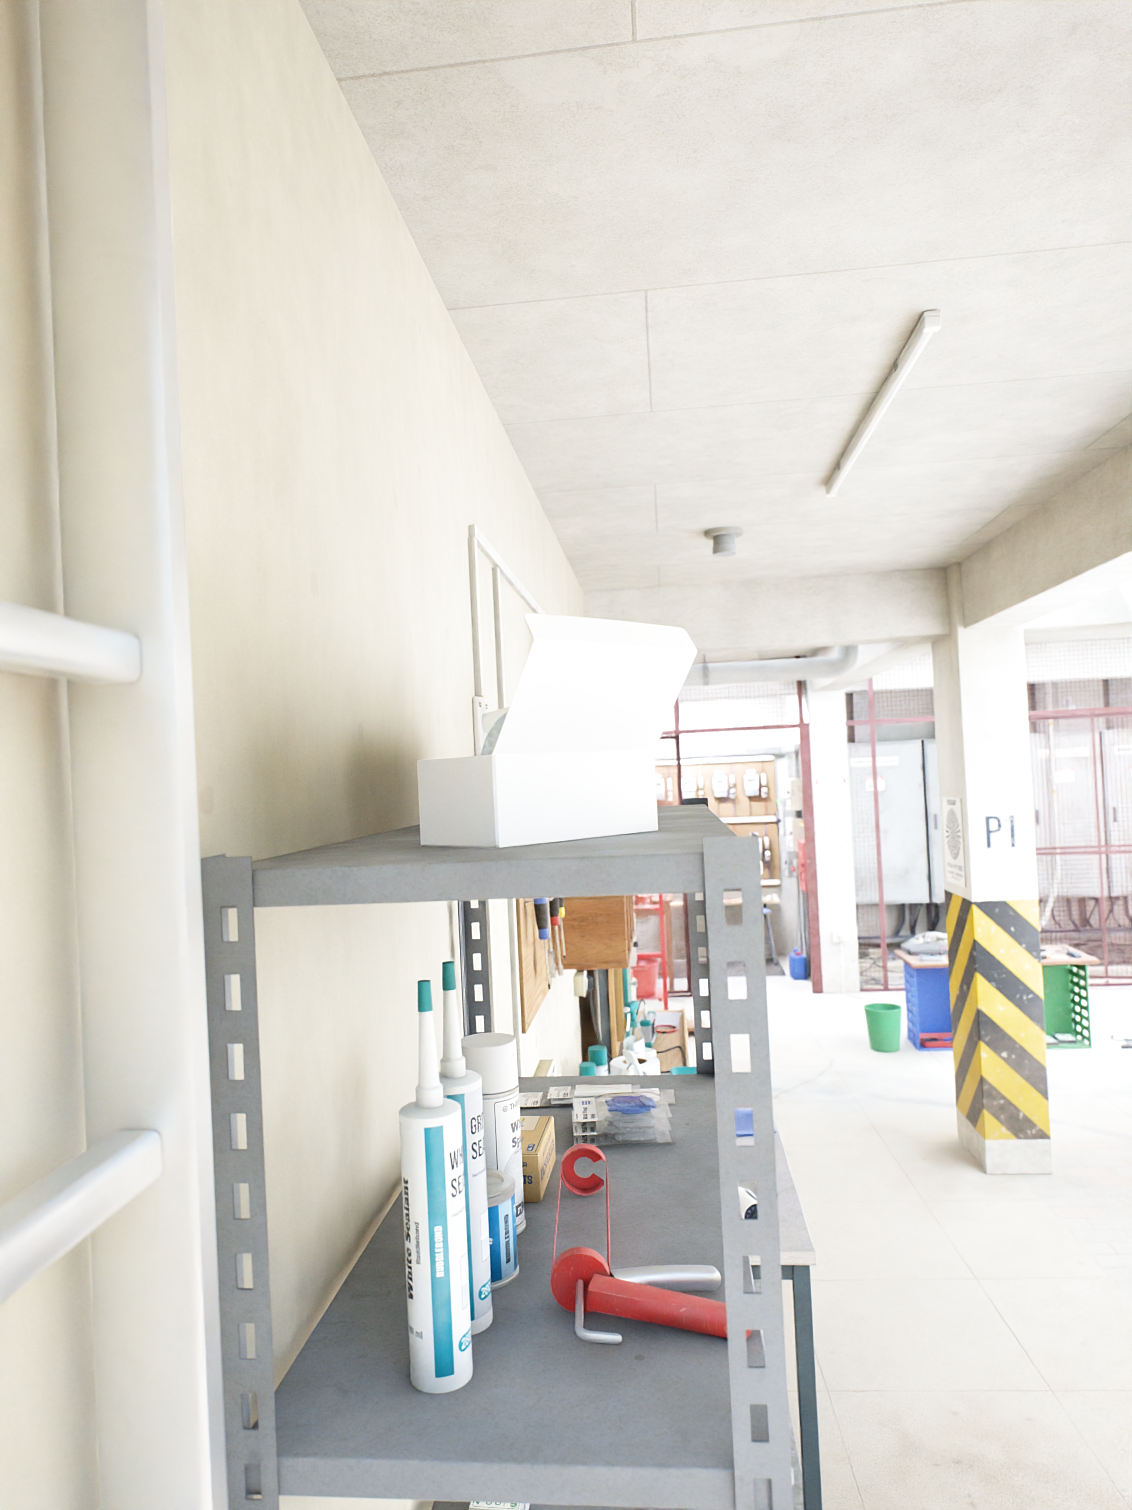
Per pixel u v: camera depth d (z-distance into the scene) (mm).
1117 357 2187
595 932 2784
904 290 1825
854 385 2277
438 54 1175
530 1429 736
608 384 2202
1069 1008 6438
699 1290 908
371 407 1286
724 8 1125
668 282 1753
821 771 7966
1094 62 1242
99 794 570
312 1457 717
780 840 9629
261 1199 718
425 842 889
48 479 591
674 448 2665
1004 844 4397
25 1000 547
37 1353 543
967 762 4418
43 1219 457
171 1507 561
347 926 1091
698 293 1799
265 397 932
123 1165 523
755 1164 681
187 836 572
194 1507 559
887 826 9099
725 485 3040
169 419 576
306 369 1048
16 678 553
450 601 1713
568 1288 891
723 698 8198
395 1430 742
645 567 4216
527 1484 699
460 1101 868
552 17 1126
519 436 2512
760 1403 678
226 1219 721
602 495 3085
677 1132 1322
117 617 570
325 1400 782
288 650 958
